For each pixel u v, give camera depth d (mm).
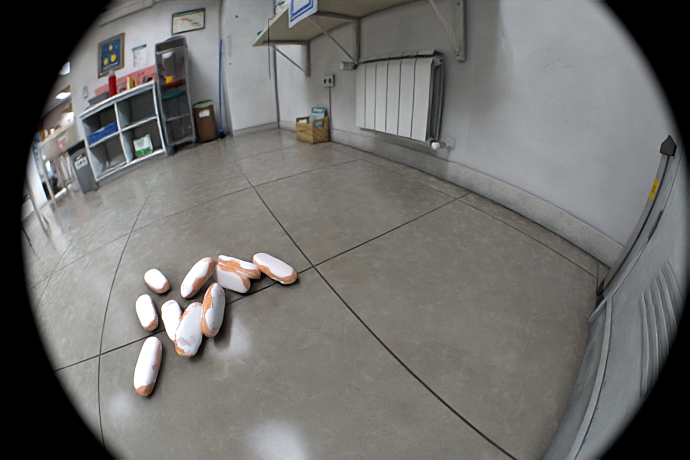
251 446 181
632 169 298
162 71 1495
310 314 391
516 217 692
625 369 92
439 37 673
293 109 2028
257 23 1612
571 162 489
